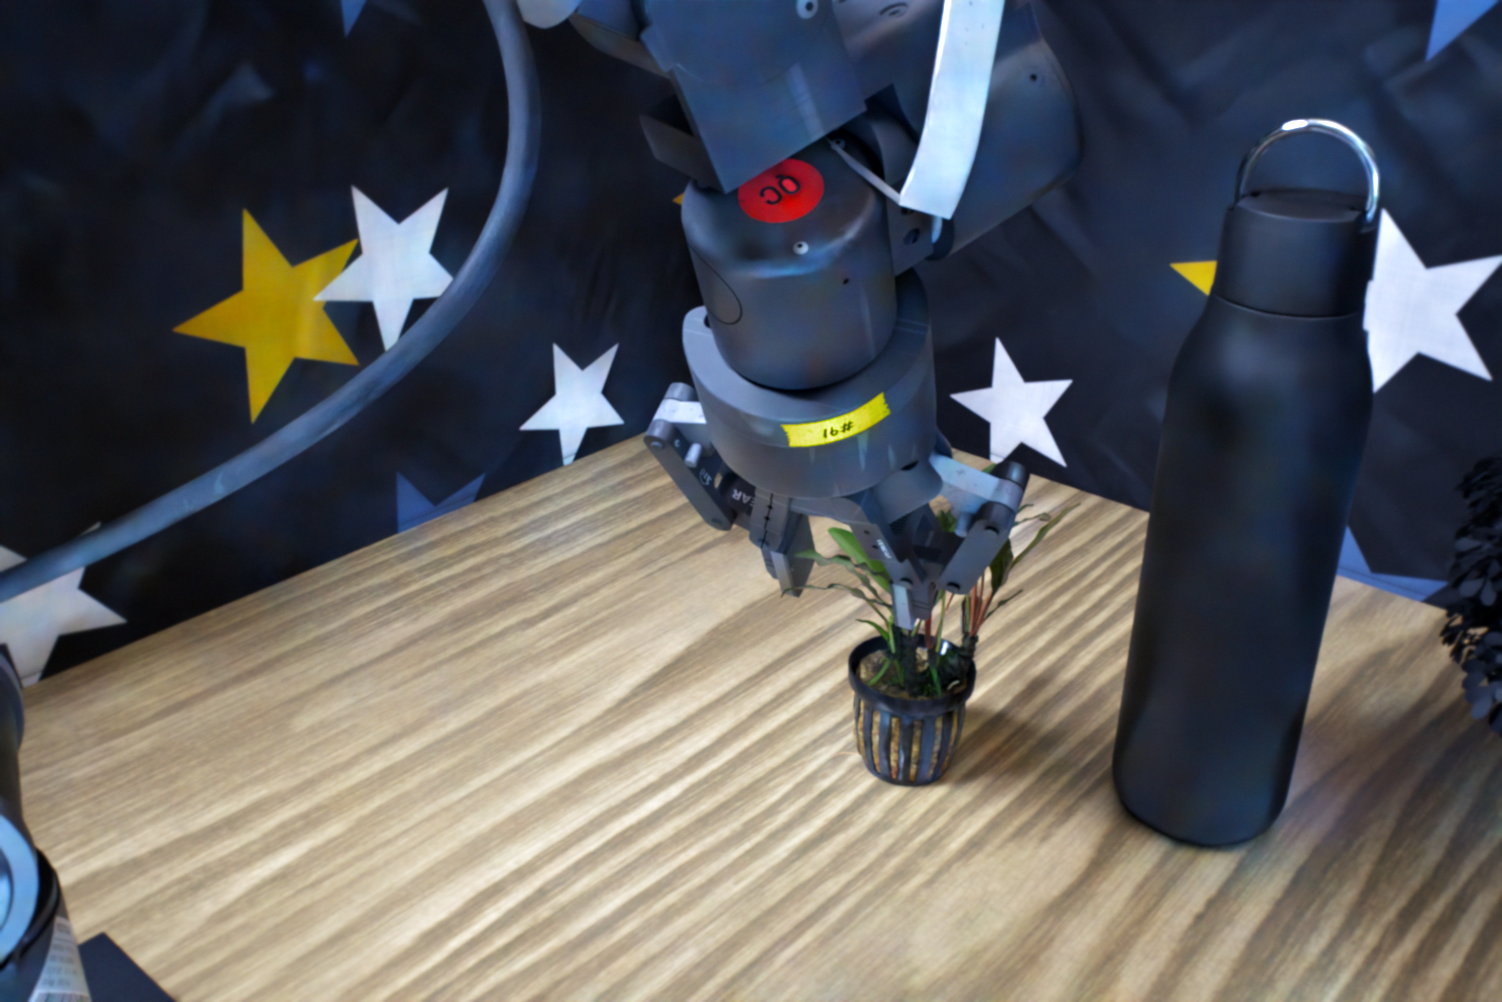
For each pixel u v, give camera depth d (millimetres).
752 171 360
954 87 372
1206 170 771
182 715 659
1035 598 767
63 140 617
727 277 381
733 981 515
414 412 807
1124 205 809
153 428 689
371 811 598
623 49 357
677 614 747
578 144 841
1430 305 716
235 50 664
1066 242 840
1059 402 879
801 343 397
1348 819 602
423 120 754
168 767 624
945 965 523
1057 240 844
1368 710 676
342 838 583
